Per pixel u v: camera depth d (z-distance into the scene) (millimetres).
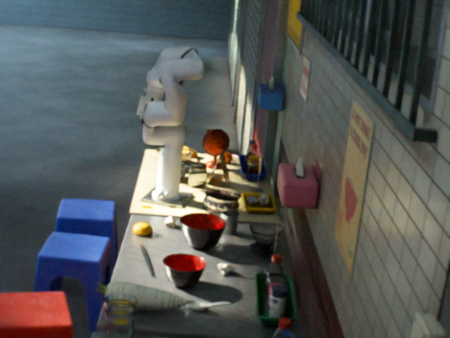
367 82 1650
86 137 6657
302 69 3035
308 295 2462
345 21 2025
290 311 2312
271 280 2375
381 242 1582
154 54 11184
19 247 4336
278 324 2028
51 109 7506
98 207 3793
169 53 3039
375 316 1572
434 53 3430
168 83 2929
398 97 1411
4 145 6211
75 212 3699
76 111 7514
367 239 1711
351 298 1820
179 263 2515
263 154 3960
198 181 3397
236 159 3873
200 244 2723
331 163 2251
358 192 1827
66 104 7758
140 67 10084
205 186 3428
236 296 2424
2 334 2587
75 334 3481
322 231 2308
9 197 5086
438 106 1268
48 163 5866
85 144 6449
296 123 3129
